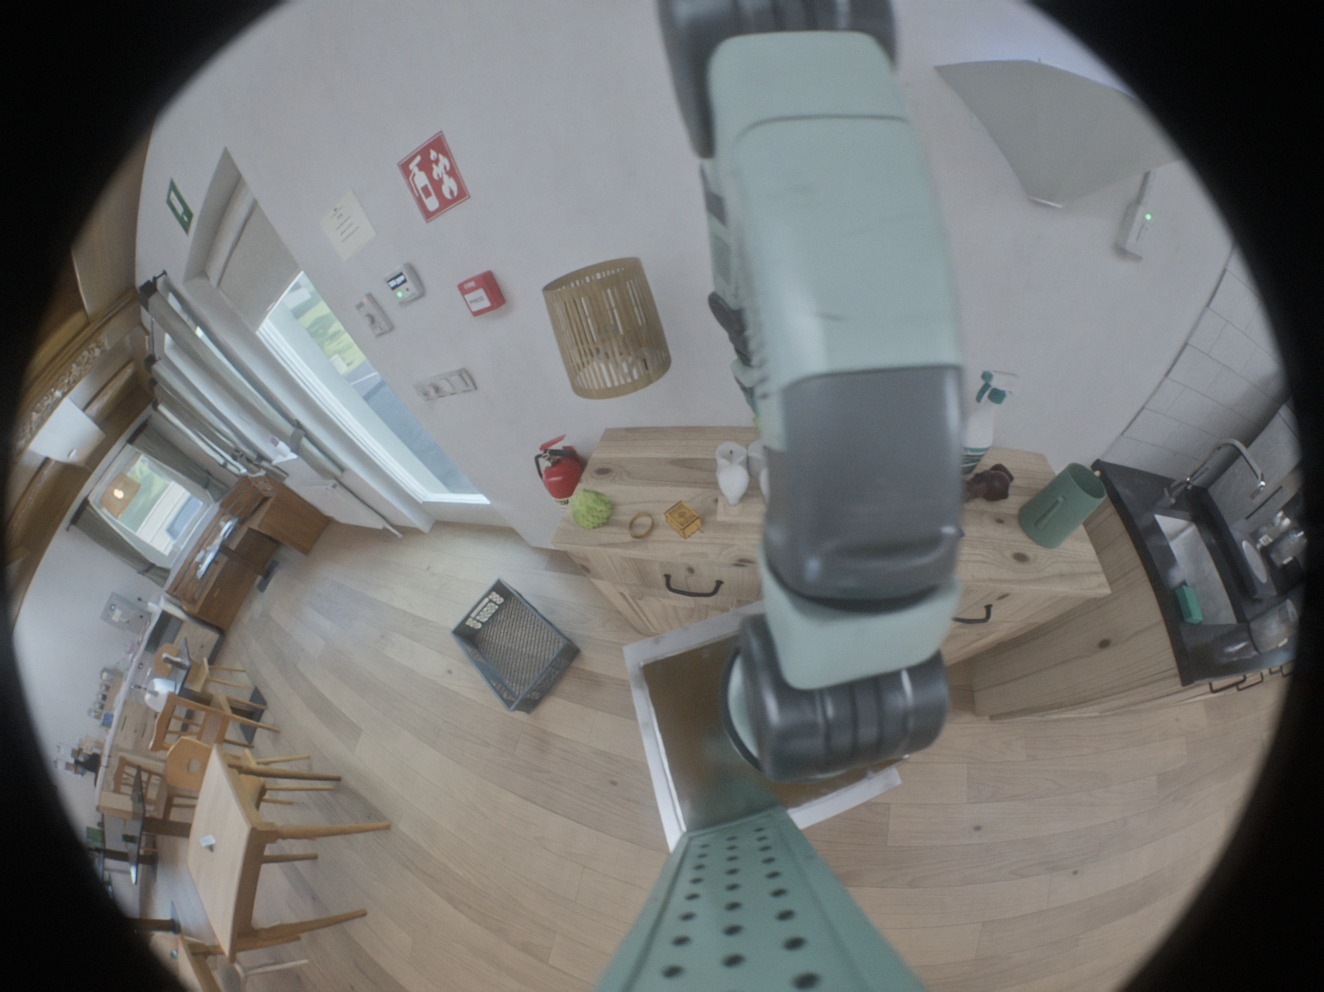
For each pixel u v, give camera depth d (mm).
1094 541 520
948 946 478
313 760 1303
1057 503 355
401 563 2105
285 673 1736
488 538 2037
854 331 85
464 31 171
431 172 390
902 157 58
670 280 559
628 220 471
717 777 282
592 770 1157
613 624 1519
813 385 94
